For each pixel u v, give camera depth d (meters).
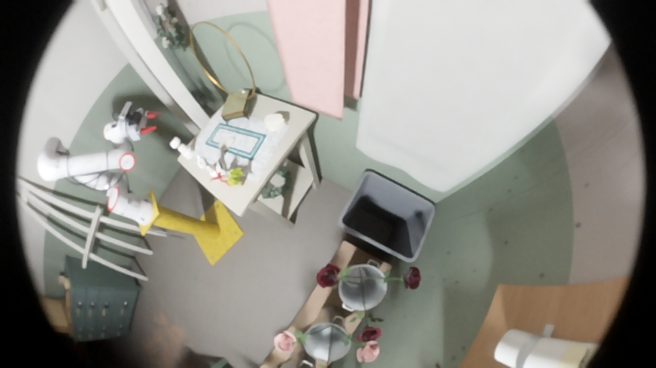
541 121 0.206
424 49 0.281
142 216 0.538
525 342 0.064
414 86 0.376
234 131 0.636
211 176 0.568
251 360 0.821
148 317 0.846
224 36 0.491
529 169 0.245
